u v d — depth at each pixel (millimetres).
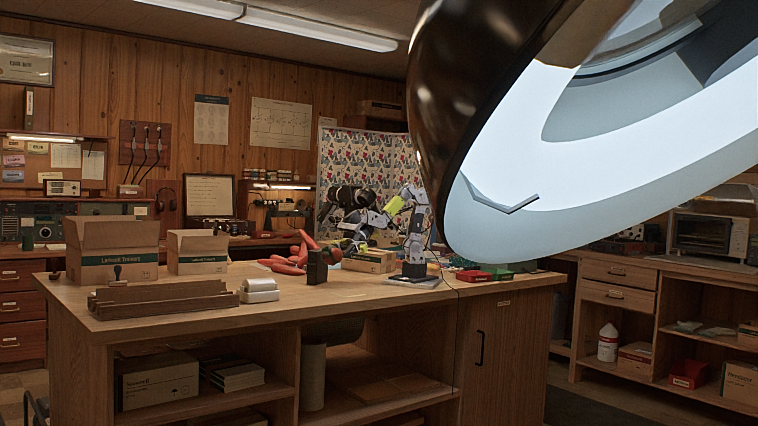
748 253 3362
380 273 2538
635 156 238
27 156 4051
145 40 4503
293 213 4935
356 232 2231
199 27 4178
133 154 4488
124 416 1633
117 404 1652
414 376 2541
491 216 231
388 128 6119
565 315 4416
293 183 5221
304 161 5513
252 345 2161
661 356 3566
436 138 136
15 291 3512
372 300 2049
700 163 272
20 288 3511
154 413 1667
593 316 4557
